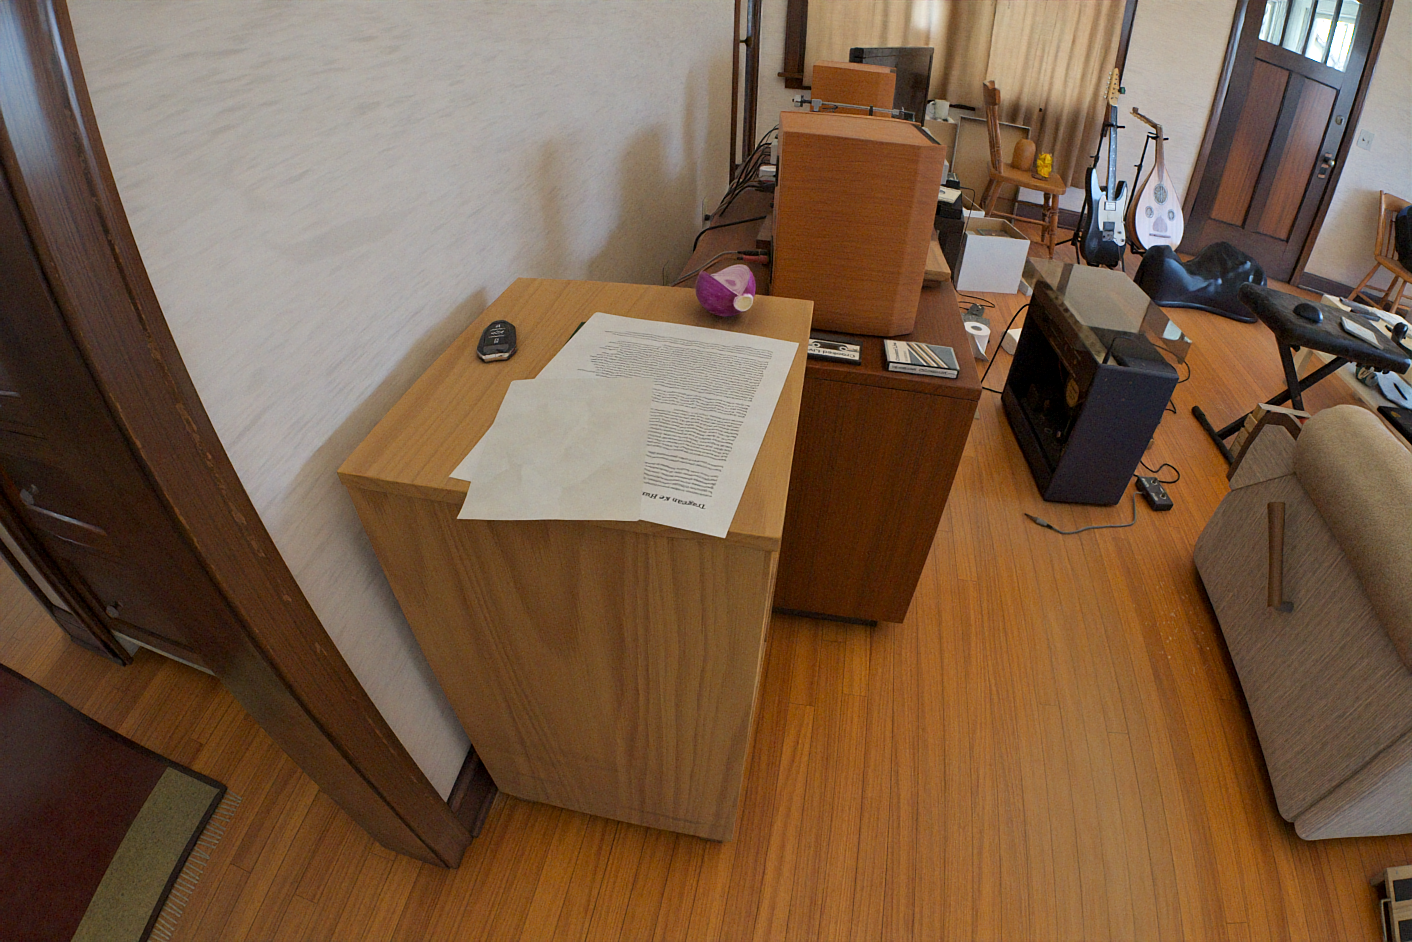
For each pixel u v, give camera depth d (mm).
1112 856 979
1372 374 1872
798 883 985
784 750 1175
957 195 2154
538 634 679
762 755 1167
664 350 722
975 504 1685
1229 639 1254
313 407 587
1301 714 960
